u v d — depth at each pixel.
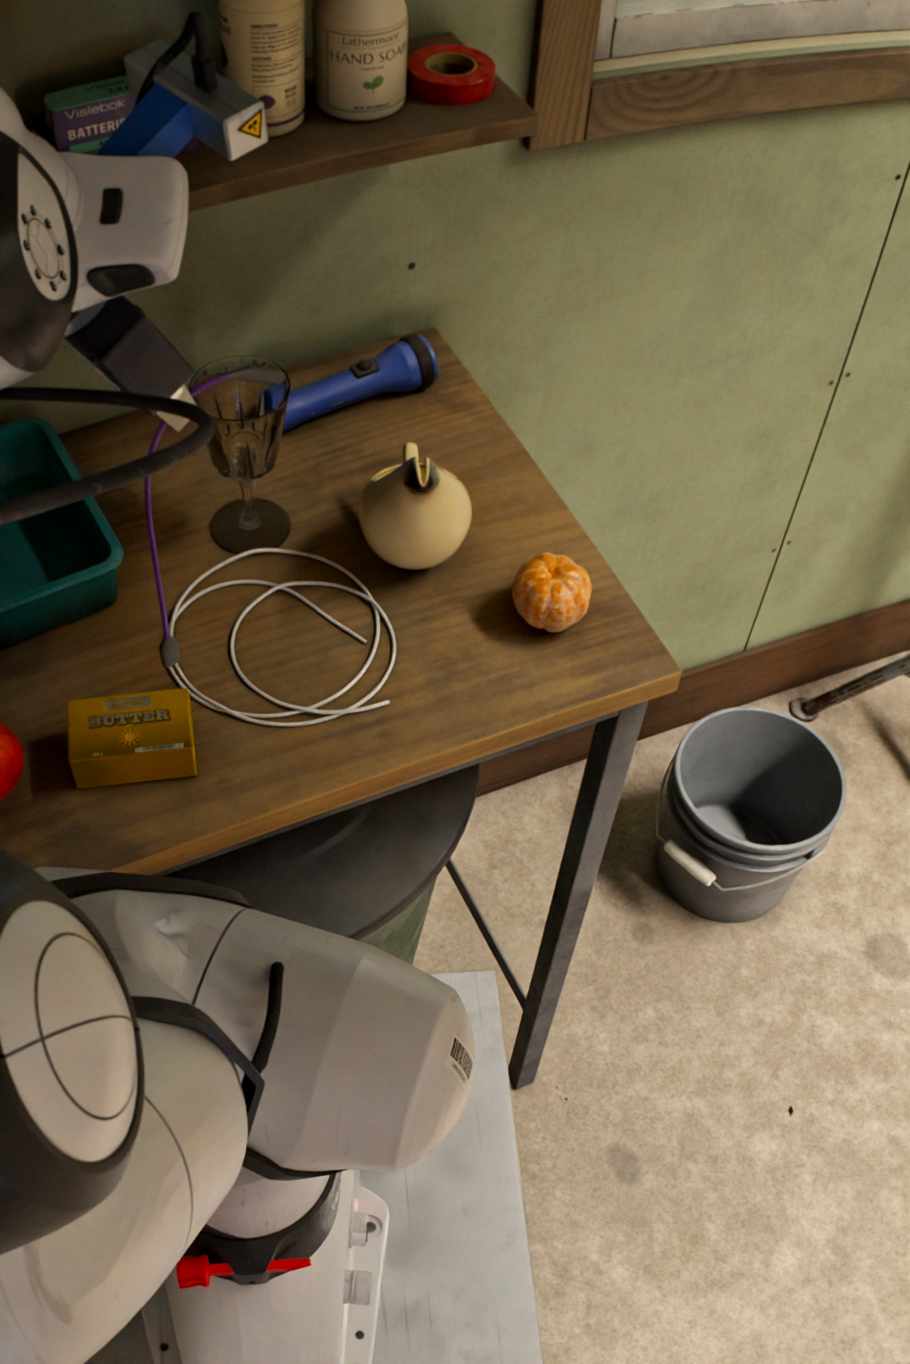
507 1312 0.979
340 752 1.144
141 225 0.619
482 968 2.080
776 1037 2.032
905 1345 1.853
